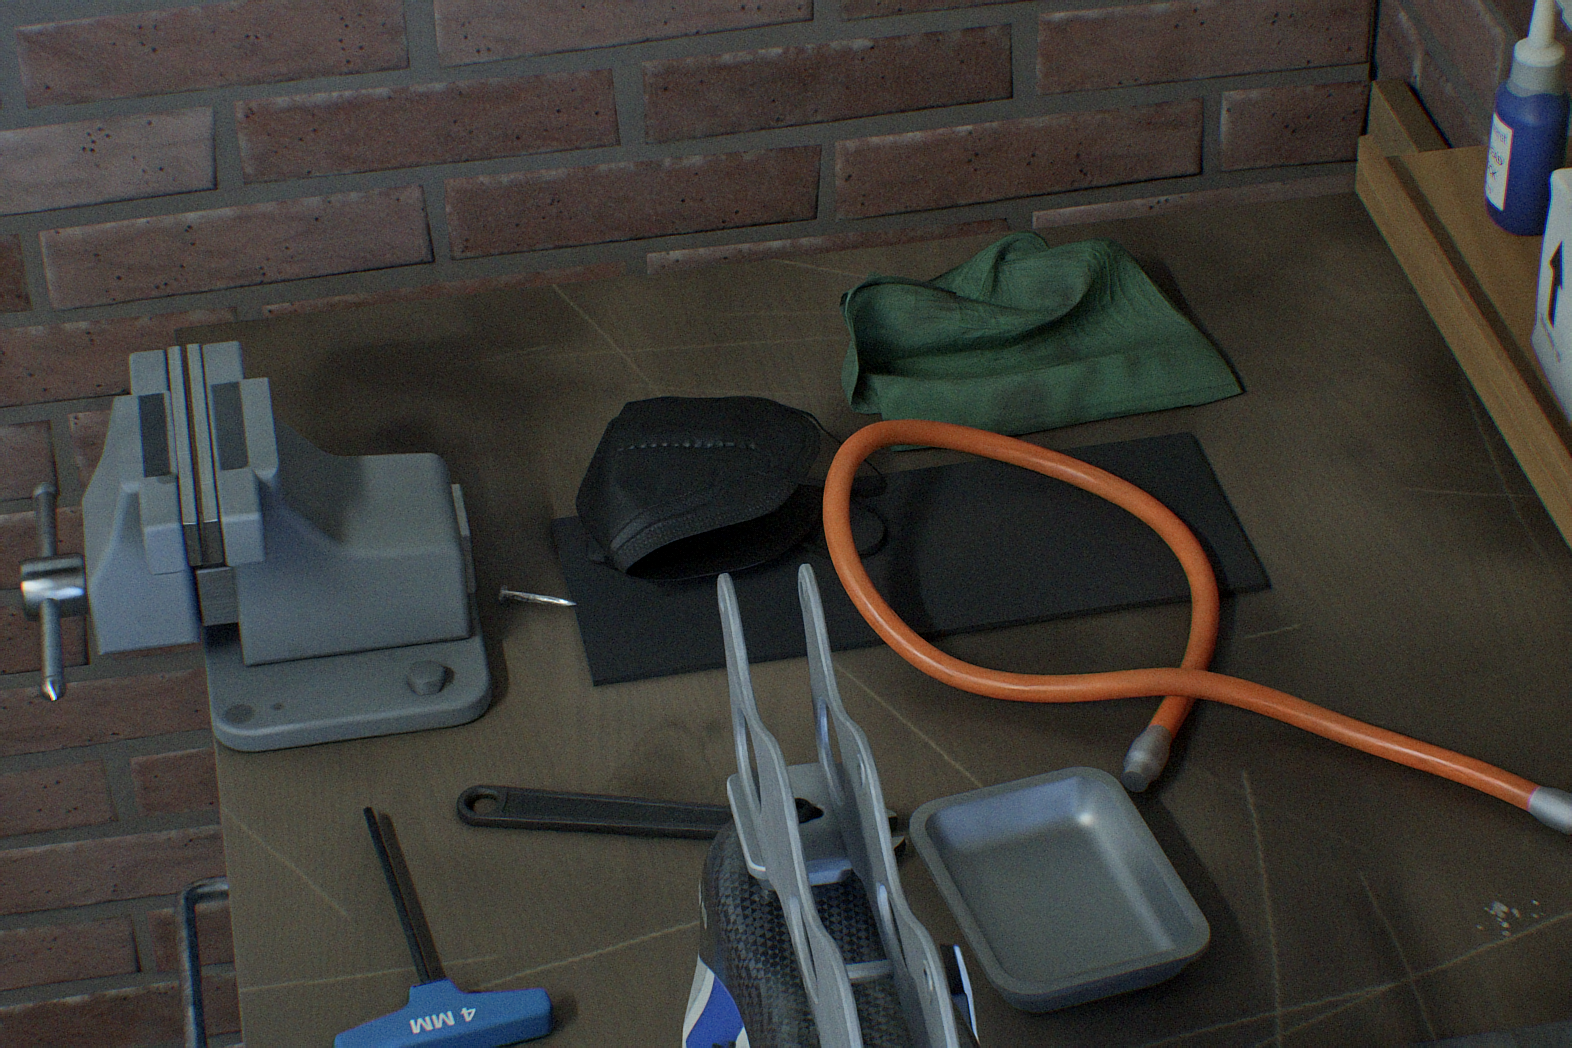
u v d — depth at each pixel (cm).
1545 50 153.5
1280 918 157.2
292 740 167.3
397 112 197.9
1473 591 175.2
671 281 198.6
